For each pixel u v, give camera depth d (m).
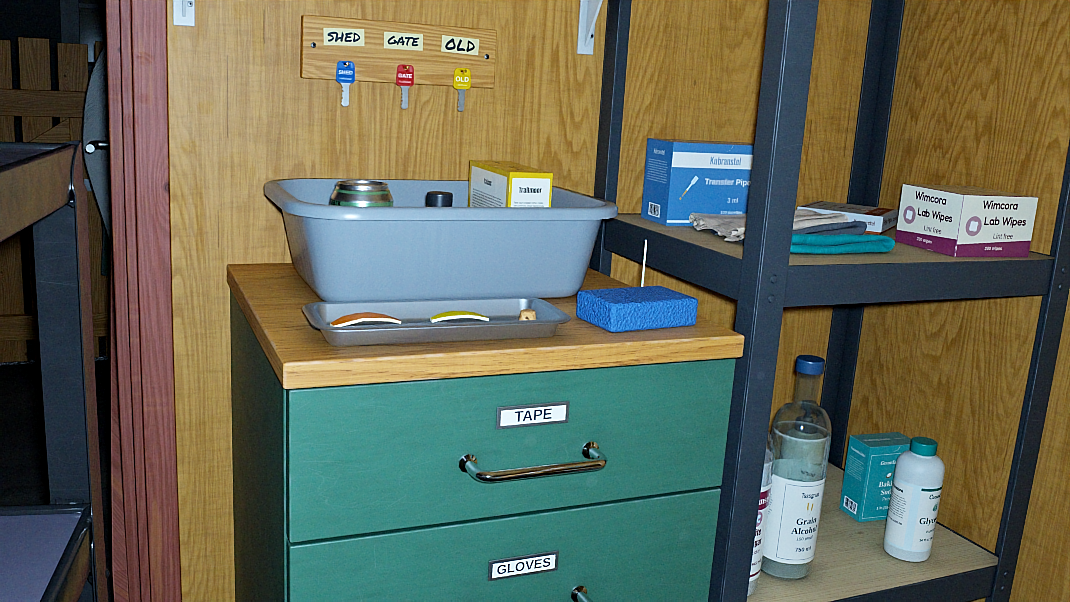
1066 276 1.220
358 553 0.873
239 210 1.180
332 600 0.874
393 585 0.896
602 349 0.923
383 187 1.008
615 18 1.290
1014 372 1.347
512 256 1.049
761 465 1.083
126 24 1.107
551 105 1.314
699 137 1.420
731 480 1.083
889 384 1.572
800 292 1.054
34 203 0.769
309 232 0.981
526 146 1.313
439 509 0.897
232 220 1.179
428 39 1.207
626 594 1.010
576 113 1.331
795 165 1.007
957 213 1.177
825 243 1.140
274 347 0.848
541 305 0.982
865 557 1.315
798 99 0.989
